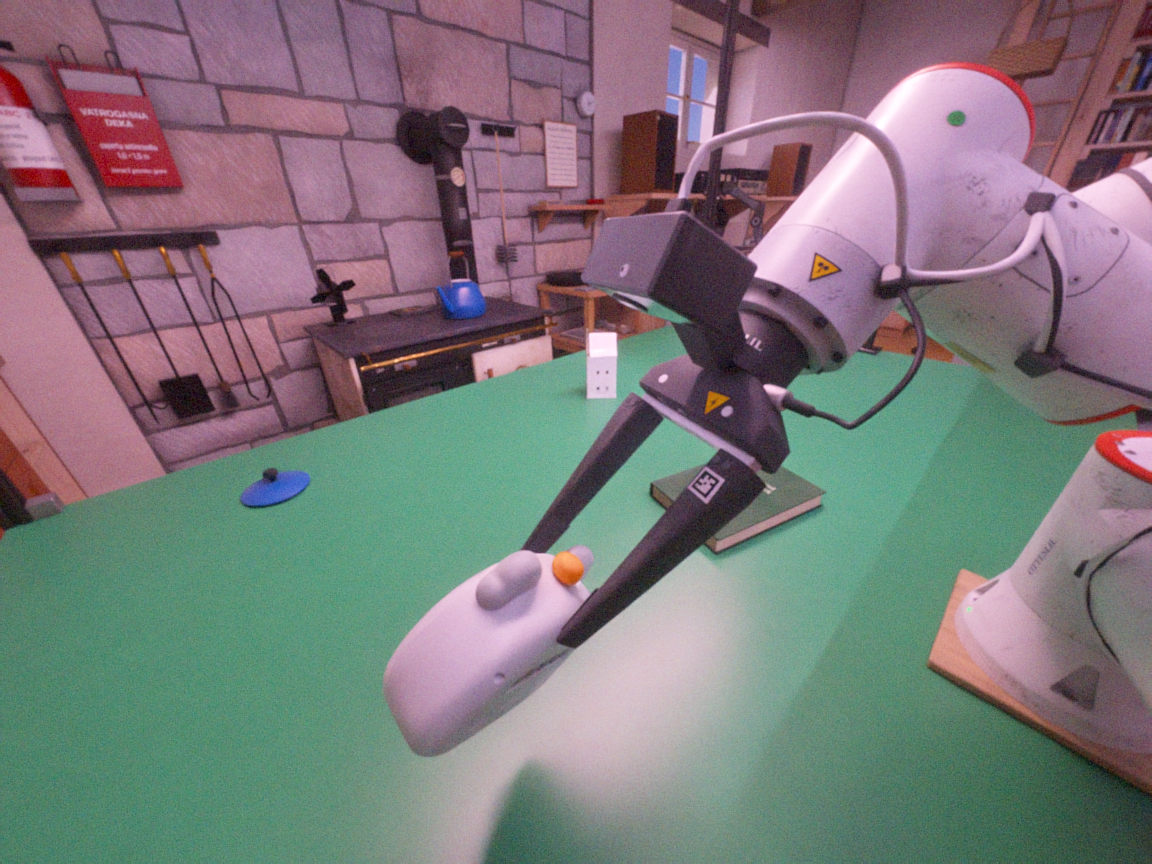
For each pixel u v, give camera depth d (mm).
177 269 1392
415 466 713
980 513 571
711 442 214
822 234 196
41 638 427
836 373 1066
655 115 2114
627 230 178
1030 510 573
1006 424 800
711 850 275
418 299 1974
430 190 1833
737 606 447
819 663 388
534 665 209
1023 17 2987
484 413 897
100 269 1268
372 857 275
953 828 281
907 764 315
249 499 621
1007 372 212
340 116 1545
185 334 1455
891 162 163
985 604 380
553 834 284
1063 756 315
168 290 1386
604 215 2534
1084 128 2960
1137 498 272
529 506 608
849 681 372
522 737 339
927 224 191
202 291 1456
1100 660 305
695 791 304
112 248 1234
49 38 1066
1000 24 3265
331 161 1566
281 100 1420
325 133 1534
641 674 383
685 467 691
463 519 585
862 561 499
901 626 420
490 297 2030
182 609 457
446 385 1496
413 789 309
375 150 1651
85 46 1111
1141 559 249
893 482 640
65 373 1283
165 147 1234
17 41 1041
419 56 1640
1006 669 348
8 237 1126
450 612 199
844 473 665
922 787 302
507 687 198
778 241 209
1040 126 3296
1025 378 207
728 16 1210
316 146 1526
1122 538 267
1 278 1141
